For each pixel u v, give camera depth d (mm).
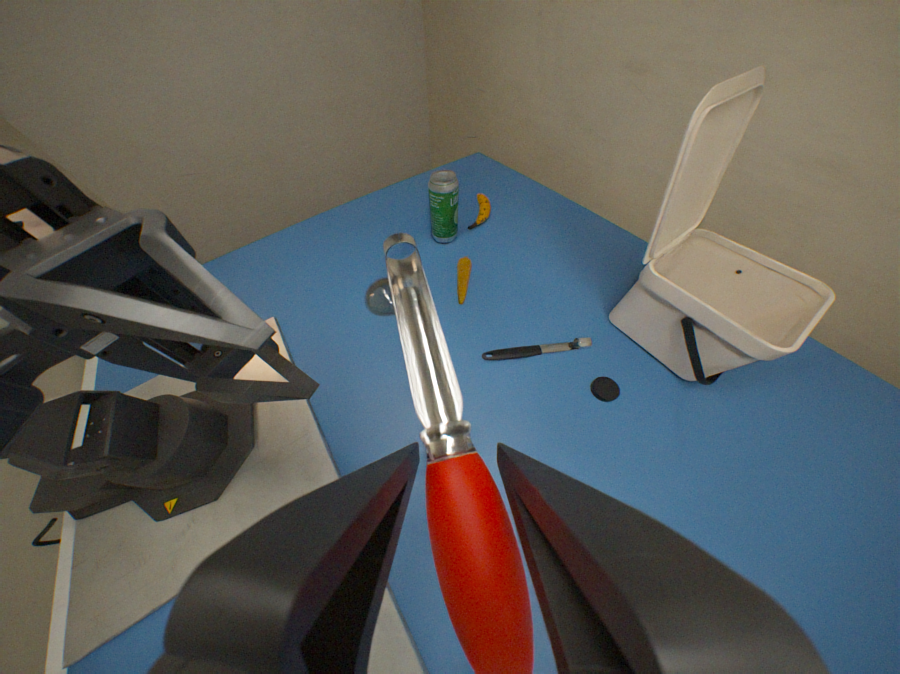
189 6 709
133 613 293
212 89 855
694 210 369
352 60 987
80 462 260
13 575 333
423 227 675
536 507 64
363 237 672
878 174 374
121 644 289
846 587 268
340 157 1234
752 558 290
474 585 73
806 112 402
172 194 1004
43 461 233
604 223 636
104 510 355
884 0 309
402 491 87
